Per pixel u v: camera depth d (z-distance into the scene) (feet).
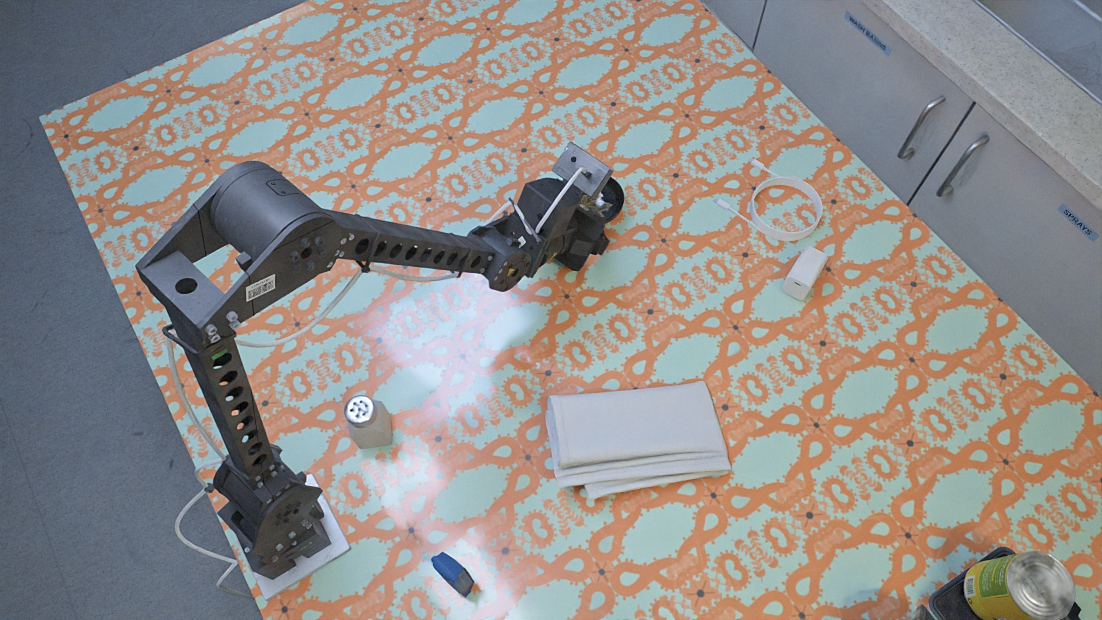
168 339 2.126
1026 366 3.712
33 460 6.033
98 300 6.646
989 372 3.700
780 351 3.755
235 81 4.532
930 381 3.682
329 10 4.778
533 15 4.747
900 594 3.264
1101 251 3.713
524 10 4.766
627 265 3.971
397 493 3.466
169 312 2.029
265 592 3.258
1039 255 4.041
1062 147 3.553
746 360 3.736
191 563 5.685
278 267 1.995
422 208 4.133
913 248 4.003
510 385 3.688
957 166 4.052
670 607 3.248
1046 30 4.730
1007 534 3.369
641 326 3.819
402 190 4.185
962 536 3.366
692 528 3.389
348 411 3.304
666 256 3.993
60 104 7.601
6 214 7.039
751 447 3.547
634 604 3.254
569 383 3.690
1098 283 3.818
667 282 3.926
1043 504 3.424
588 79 4.519
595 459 3.310
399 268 3.973
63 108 4.451
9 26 8.065
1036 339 3.774
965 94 3.931
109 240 4.059
